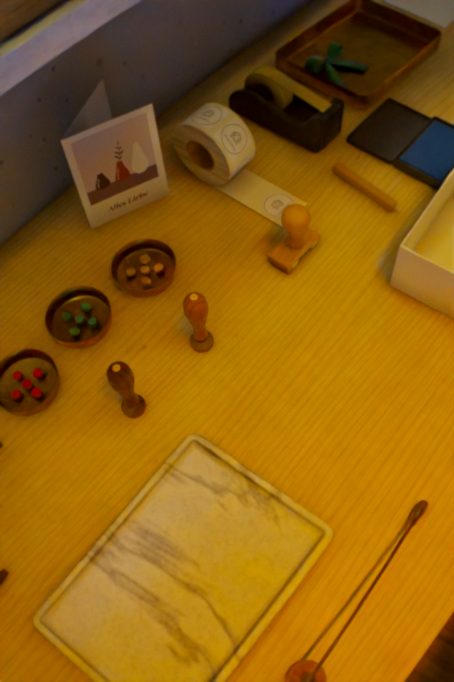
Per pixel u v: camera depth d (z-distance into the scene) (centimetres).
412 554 56.7
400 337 67.8
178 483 60.4
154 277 73.0
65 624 54.3
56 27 37.1
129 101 80.8
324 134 79.2
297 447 62.5
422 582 55.4
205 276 72.9
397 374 65.7
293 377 66.2
